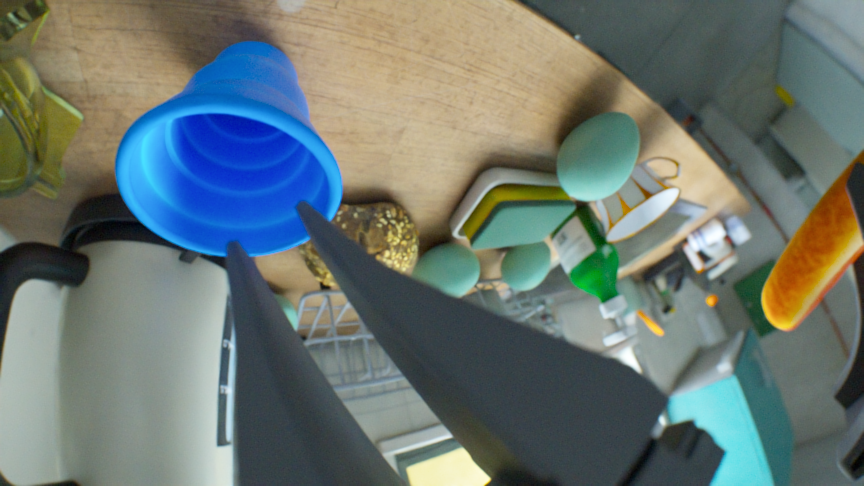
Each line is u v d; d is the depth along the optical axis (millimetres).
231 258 57
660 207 285
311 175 122
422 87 167
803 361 920
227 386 178
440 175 236
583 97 198
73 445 85
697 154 324
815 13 780
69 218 148
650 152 286
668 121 246
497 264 432
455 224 276
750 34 1145
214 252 114
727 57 1302
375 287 50
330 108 163
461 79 168
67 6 70
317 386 57
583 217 330
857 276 62
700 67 1352
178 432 124
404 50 145
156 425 116
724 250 958
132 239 157
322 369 496
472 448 61
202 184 117
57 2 66
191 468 119
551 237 380
